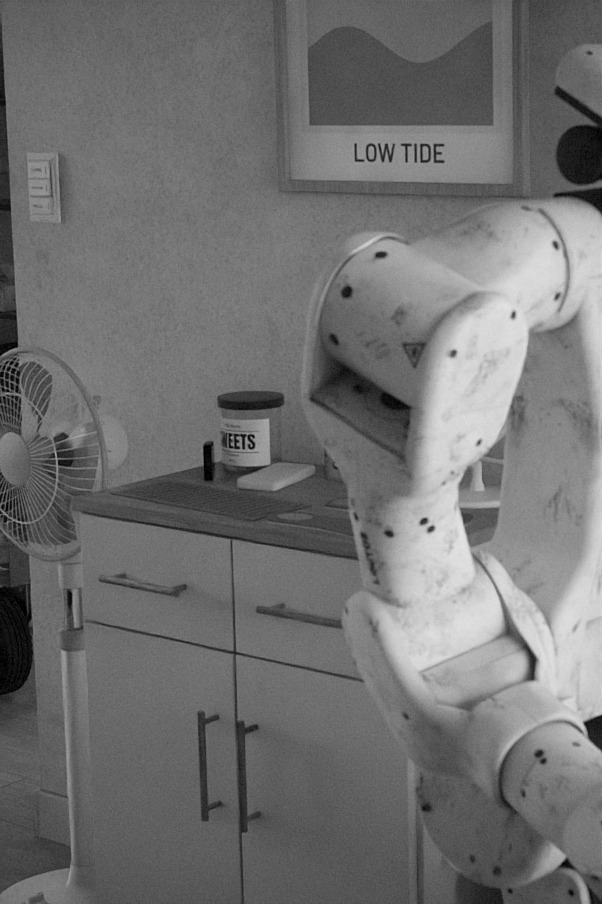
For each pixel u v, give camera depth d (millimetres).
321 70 3118
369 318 1503
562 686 1677
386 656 1609
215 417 3383
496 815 1707
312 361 1557
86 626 3063
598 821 1454
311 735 2806
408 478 1521
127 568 2988
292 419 3276
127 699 3031
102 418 3318
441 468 1521
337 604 2739
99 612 3041
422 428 1490
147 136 3381
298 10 3128
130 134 3405
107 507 2990
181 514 2902
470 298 1480
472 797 1723
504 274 1516
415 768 1766
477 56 2933
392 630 1611
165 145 3358
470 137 2963
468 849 1735
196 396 3403
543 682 1599
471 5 2926
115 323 3498
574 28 2832
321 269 3189
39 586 3731
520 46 2871
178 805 2997
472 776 1588
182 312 3393
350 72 3083
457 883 2805
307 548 2754
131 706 3028
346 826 2791
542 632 1649
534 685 1586
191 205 3343
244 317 3307
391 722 1649
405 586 1618
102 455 3148
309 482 3099
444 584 1627
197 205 3334
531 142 2906
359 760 2757
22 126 3568
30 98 3544
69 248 3541
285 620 2804
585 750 1518
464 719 1576
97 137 3455
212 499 2984
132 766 3047
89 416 3235
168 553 2928
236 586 2853
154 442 3483
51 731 3773
